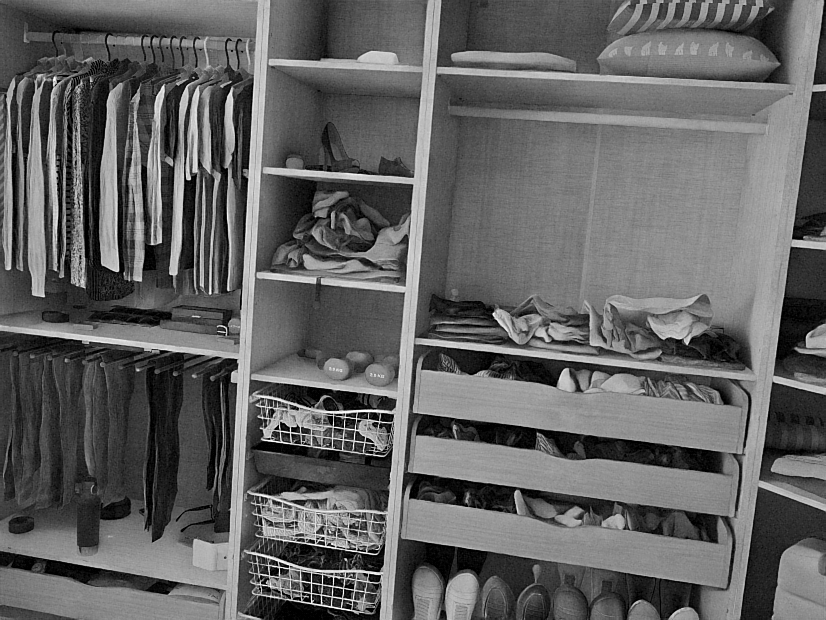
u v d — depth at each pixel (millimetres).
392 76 2472
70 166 2787
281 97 2573
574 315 2458
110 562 2741
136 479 3293
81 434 3318
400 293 3005
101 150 2644
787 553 2299
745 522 2306
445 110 2571
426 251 2489
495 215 2909
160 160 2539
